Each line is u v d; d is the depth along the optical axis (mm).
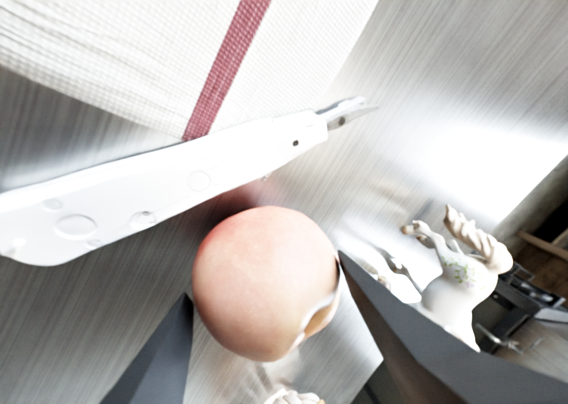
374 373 1691
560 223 3050
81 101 107
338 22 135
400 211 245
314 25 130
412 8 152
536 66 224
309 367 314
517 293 1290
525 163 299
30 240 108
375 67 158
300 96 144
